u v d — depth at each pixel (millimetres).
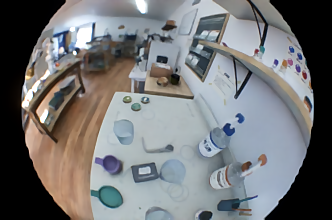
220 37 425
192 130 484
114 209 124
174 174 292
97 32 2833
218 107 514
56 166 338
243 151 295
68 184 310
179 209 180
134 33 3588
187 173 303
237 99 376
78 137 902
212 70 573
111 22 2730
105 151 281
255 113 269
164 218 143
